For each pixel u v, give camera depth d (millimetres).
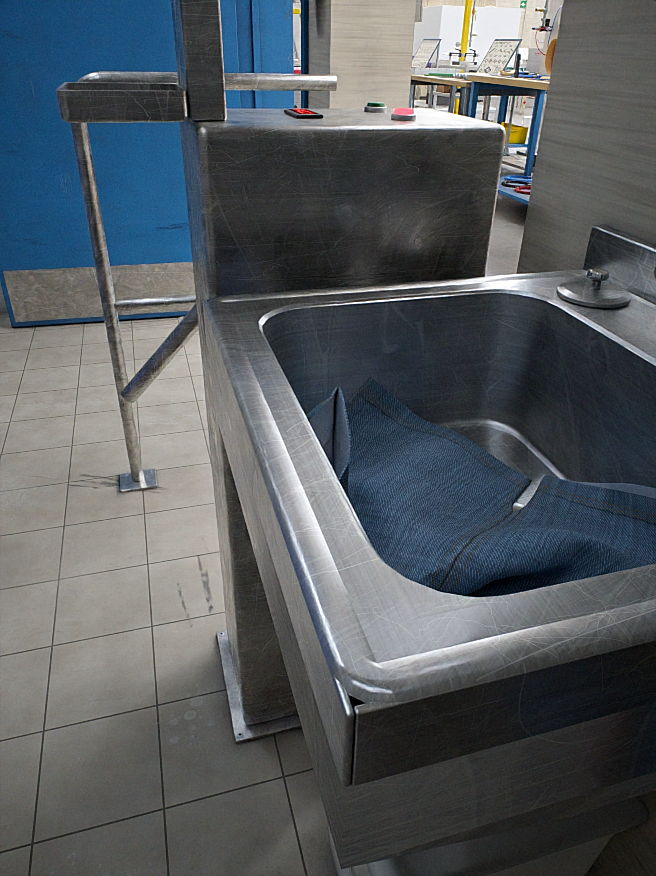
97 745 1145
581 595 280
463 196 770
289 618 342
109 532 1639
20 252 2613
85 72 2359
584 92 677
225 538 1004
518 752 281
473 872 581
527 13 16509
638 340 529
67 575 1504
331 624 261
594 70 658
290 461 365
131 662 1299
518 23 9755
